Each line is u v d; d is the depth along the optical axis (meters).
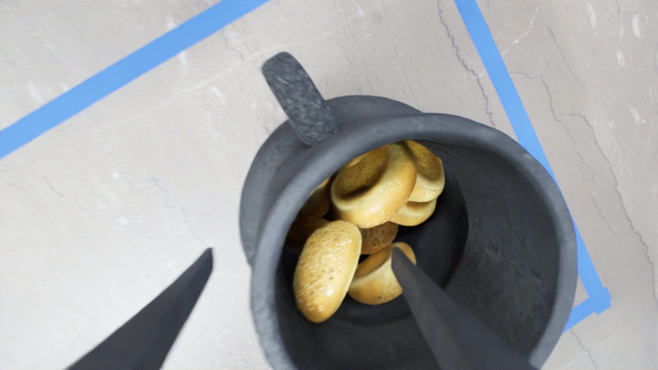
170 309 0.117
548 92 0.425
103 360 0.091
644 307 0.483
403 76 0.400
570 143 0.437
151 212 0.383
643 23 0.430
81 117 0.362
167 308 0.116
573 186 0.445
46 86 0.354
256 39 0.375
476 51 0.407
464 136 0.183
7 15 0.342
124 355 0.093
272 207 0.177
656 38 0.434
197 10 0.364
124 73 0.362
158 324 0.108
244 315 0.411
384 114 0.293
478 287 0.271
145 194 0.380
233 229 0.397
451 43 0.402
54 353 0.388
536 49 0.416
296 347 0.207
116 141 0.370
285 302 0.238
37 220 0.369
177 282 0.134
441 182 0.324
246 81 0.379
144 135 0.372
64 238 0.375
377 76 0.396
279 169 0.278
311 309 0.236
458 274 0.299
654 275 0.478
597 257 0.463
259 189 0.291
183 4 0.361
